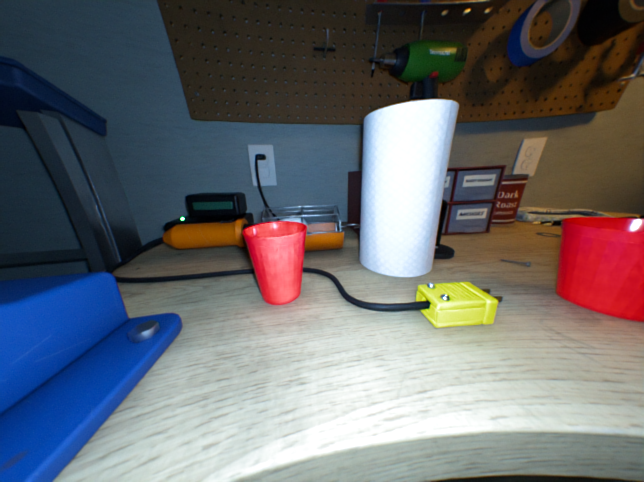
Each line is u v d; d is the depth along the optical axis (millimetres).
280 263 217
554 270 320
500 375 160
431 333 195
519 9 549
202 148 555
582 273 231
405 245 284
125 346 176
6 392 139
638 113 688
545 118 656
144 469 119
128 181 558
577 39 584
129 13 478
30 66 488
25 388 145
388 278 296
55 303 154
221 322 215
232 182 588
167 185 571
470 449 132
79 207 447
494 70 575
